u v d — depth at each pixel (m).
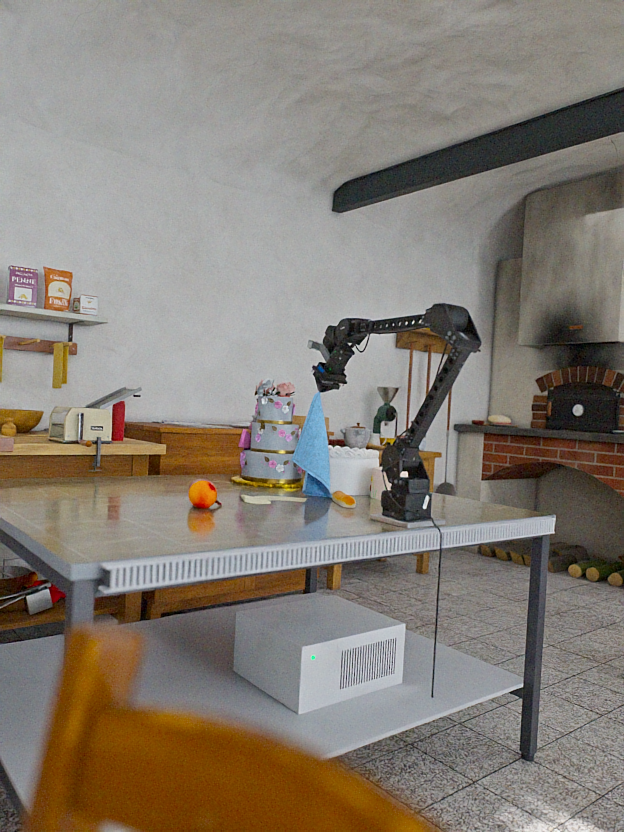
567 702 2.452
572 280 4.596
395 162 3.851
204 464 3.144
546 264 4.756
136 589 1.197
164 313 3.549
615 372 4.609
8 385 3.063
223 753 0.336
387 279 4.614
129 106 3.281
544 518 1.950
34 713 1.670
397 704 1.836
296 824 0.298
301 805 0.299
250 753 0.325
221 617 2.494
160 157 3.484
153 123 3.391
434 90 3.244
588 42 2.752
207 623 2.418
